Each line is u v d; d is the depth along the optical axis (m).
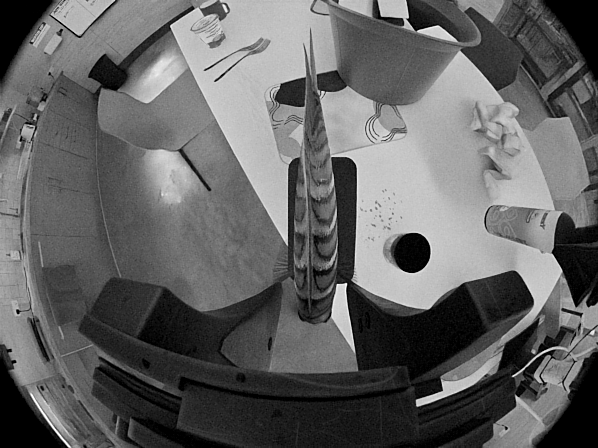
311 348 1.070
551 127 0.361
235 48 0.461
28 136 0.501
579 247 0.053
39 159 0.613
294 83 0.422
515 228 0.176
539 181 0.317
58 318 0.461
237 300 1.144
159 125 0.781
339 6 0.180
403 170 0.381
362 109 0.398
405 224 0.373
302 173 0.086
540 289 0.291
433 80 0.289
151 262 1.243
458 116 0.370
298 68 0.427
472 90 0.366
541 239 0.122
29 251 0.422
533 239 0.138
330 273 0.107
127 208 1.313
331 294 0.116
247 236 1.164
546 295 0.281
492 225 0.234
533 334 0.249
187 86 0.794
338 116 0.403
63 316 0.502
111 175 1.382
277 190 0.409
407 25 0.264
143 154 1.330
